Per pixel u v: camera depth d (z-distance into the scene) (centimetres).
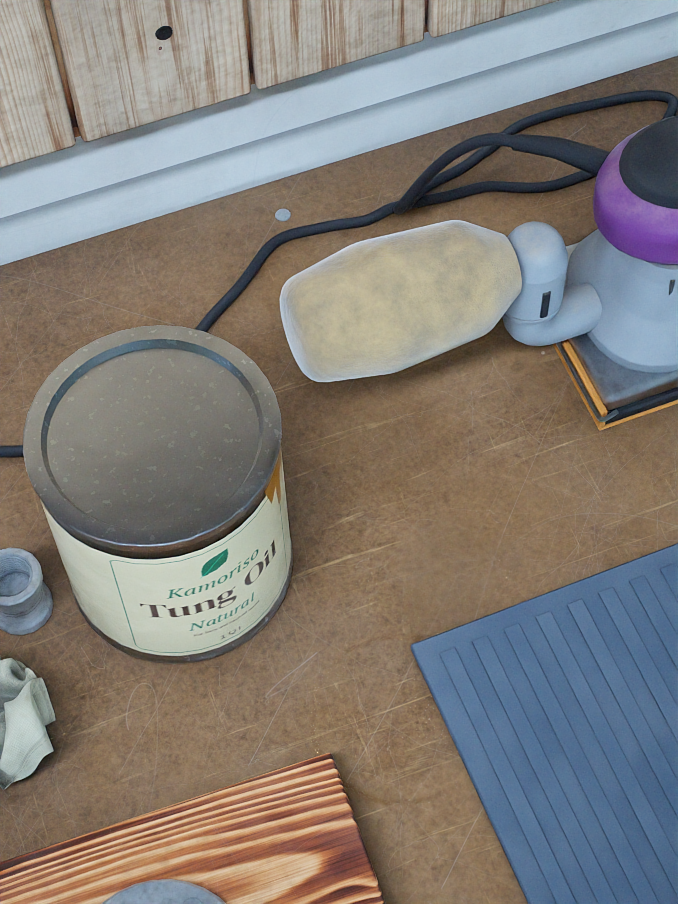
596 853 75.6
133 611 76.5
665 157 78.9
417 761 78.4
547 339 85.7
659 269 81.6
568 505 85.0
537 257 79.7
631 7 95.8
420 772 78.2
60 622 82.4
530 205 94.7
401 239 78.3
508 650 80.7
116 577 73.8
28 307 92.0
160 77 84.0
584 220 94.1
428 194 94.7
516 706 79.2
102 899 73.6
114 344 75.5
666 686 79.5
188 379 74.9
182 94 85.5
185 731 79.4
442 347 79.4
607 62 99.1
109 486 72.3
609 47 98.0
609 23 96.2
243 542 73.8
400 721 79.4
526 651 80.6
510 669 80.2
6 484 86.4
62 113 83.5
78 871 74.3
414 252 77.5
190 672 81.0
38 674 81.1
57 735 79.5
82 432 73.7
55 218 92.7
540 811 76.7
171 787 78.1
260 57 85.4
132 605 76.0
